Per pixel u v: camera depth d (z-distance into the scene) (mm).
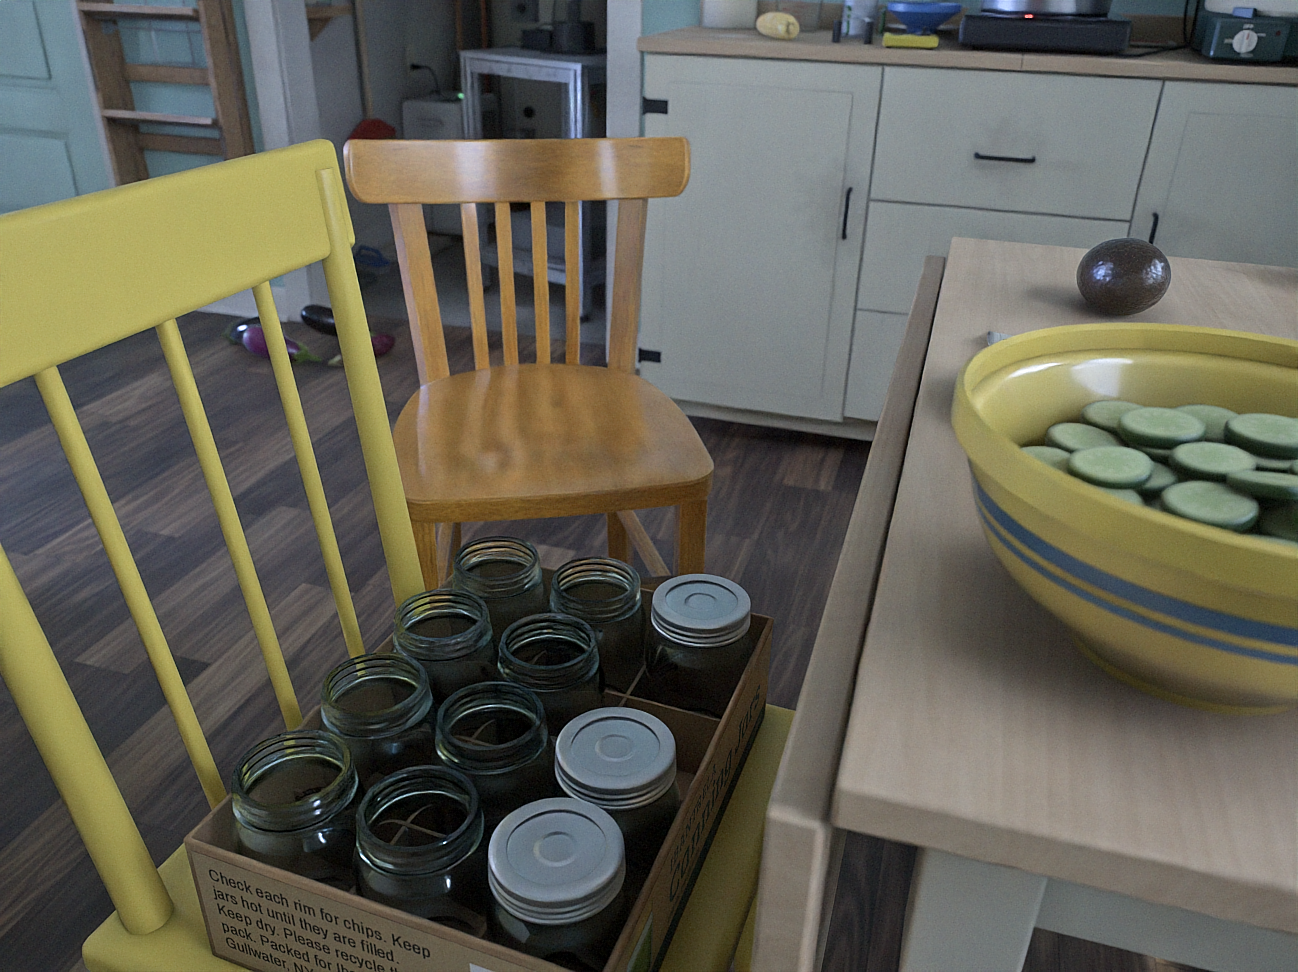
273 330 755
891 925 1222
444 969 566
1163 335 507
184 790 1391
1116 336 507
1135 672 409
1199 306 898
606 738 641
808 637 1731
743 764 802
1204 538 325
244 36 2763
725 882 709
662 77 2035
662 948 640
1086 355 506
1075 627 395
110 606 1767
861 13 2198
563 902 530
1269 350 494
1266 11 1738
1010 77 1854
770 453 2360
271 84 2783
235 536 728
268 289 747
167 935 662
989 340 798
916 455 619
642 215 1467
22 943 1175
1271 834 357
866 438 2288
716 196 2103
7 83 3074
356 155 1334
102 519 627
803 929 411
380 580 1857
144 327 645
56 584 1823
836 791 377
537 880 543
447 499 1167
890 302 2094
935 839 371
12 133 3148
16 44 2994
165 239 654
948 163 1948
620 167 1446
